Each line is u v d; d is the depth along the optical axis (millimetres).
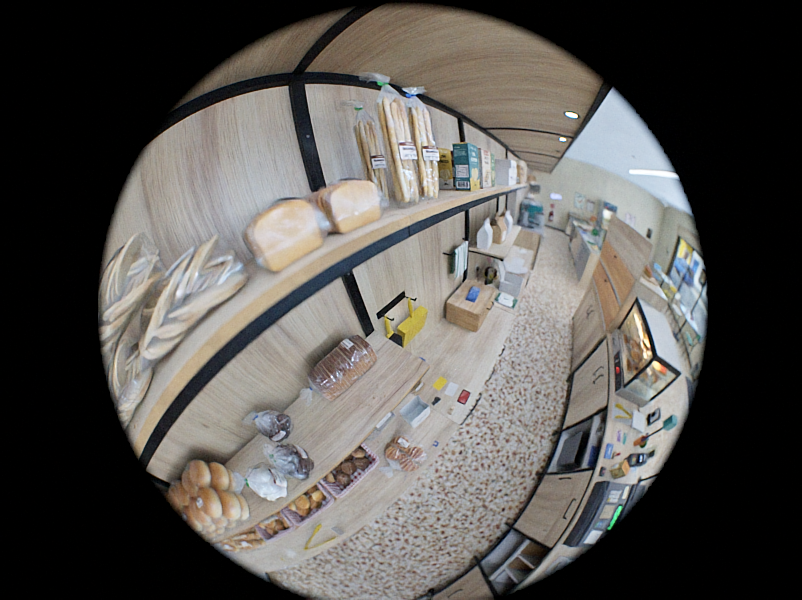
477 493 908
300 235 171
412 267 860
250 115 137
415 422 760
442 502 909
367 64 162
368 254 246
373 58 137
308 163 316
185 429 178
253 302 140
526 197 3511
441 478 1100
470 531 605
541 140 782
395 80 275
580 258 2634
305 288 190
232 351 135
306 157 303
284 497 254
